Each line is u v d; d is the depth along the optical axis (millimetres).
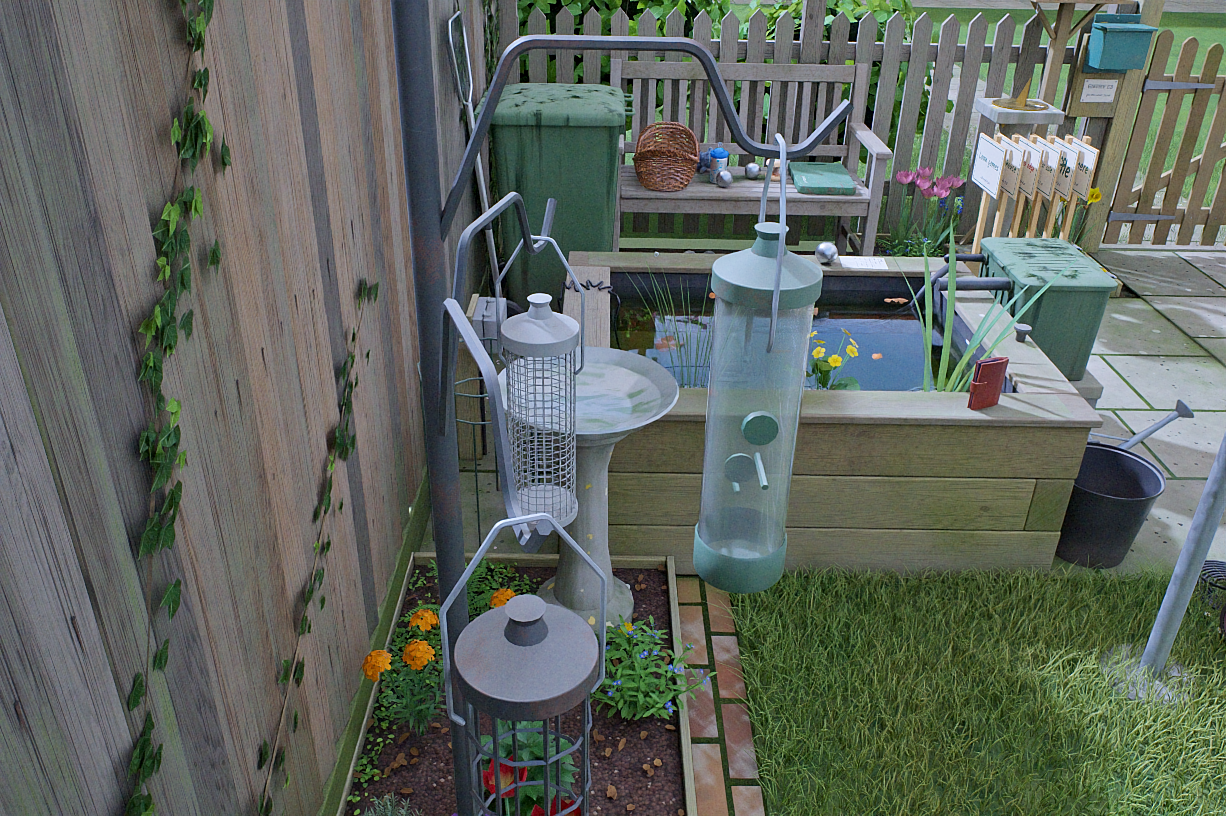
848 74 4495
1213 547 2786
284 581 1550
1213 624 2429
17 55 844
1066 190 3987
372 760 2020
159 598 1133
